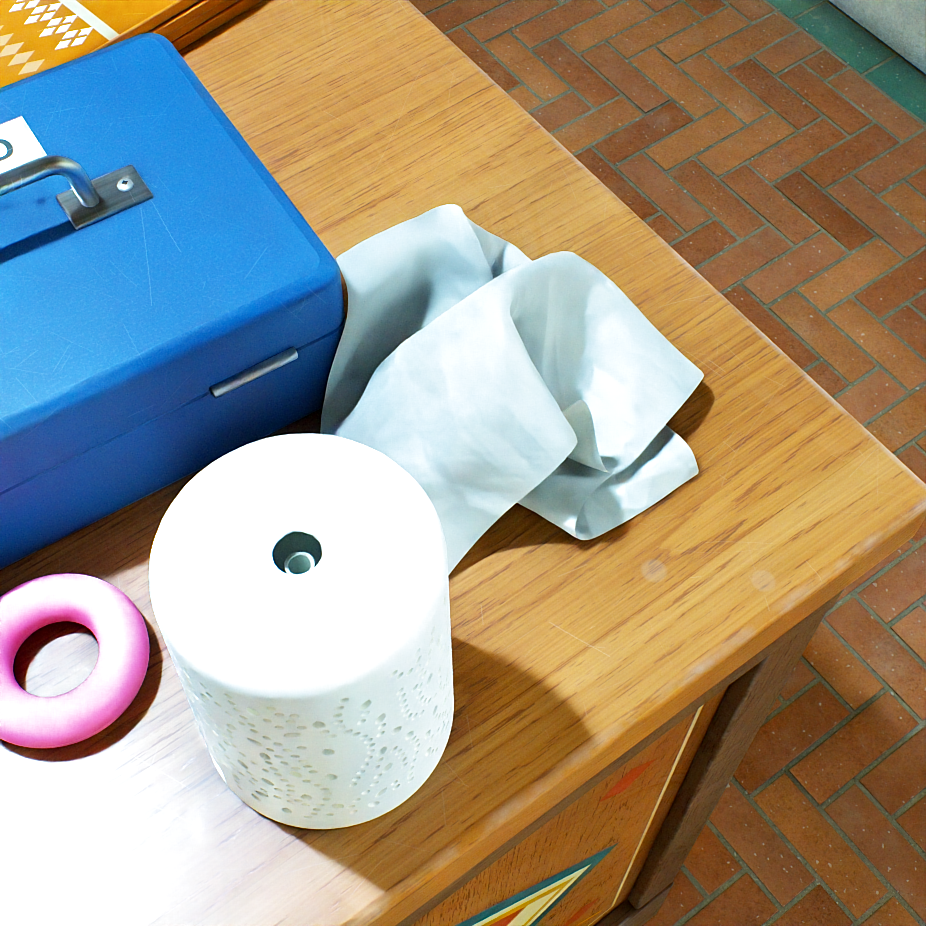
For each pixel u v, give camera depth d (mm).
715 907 1392
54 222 554
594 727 533
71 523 567
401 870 502
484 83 730
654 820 966
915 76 2064
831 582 576
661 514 586
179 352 523
